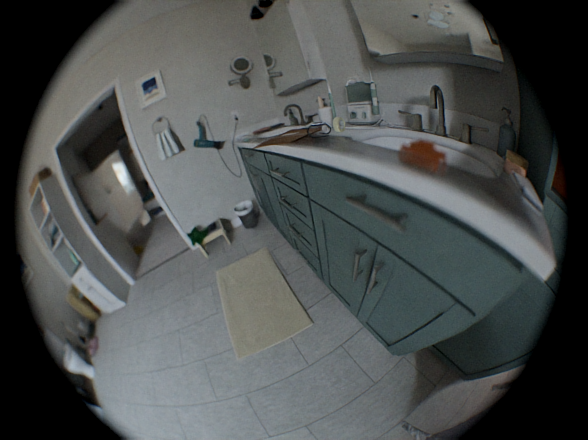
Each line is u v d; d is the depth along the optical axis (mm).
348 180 328
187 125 1091
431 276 209
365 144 316
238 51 928
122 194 3117
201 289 1140
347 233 429
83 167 1361
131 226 3222
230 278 1185
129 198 3493
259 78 1178
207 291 1115
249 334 789
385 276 344
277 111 1428
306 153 380
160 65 641
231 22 683
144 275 1399
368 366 503
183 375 528
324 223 546
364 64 481
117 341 599
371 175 237
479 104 170
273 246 1393
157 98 802
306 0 328
